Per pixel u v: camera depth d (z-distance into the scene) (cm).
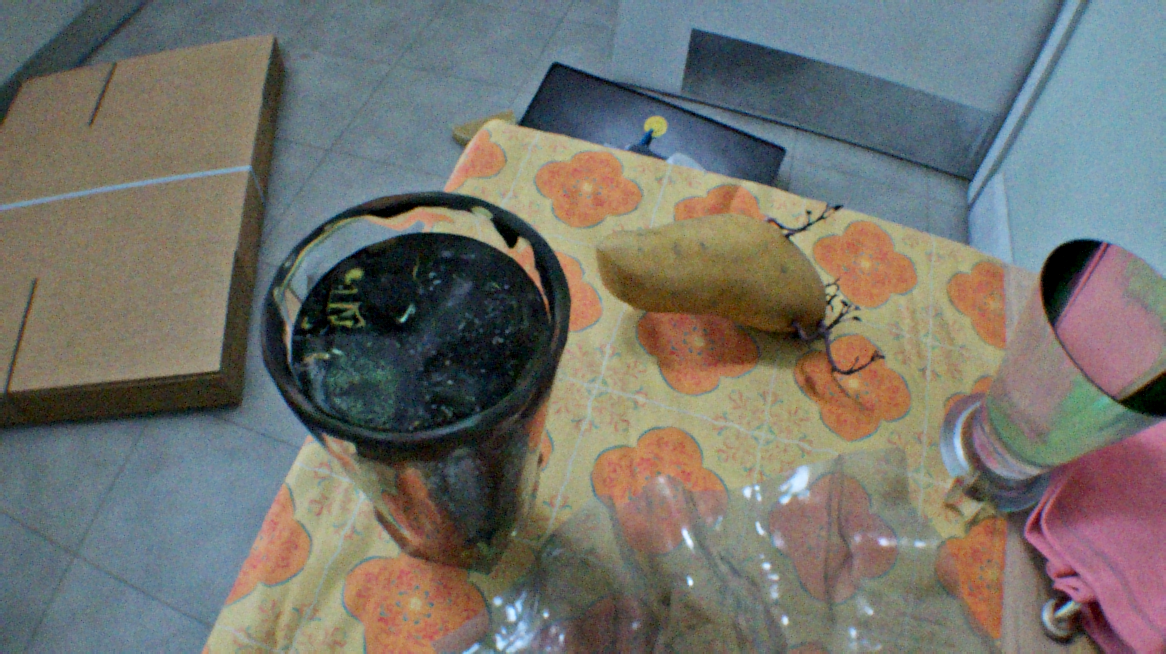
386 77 163.0
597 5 183.6
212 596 97.4
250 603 28.5
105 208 124.1
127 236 120.5
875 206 148.3
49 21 145.3
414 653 28.3
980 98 138.3
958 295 40.3
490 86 162.4
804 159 154.8
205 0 181.7
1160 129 79.9
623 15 150.2
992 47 128.5
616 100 150.3
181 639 93.3
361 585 29.7
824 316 36.9
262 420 114.0
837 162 155.1
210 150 133.3
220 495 106.3
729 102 160.0
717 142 145.3
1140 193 83.2
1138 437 32.0
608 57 170.8
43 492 103.1
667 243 33.6
